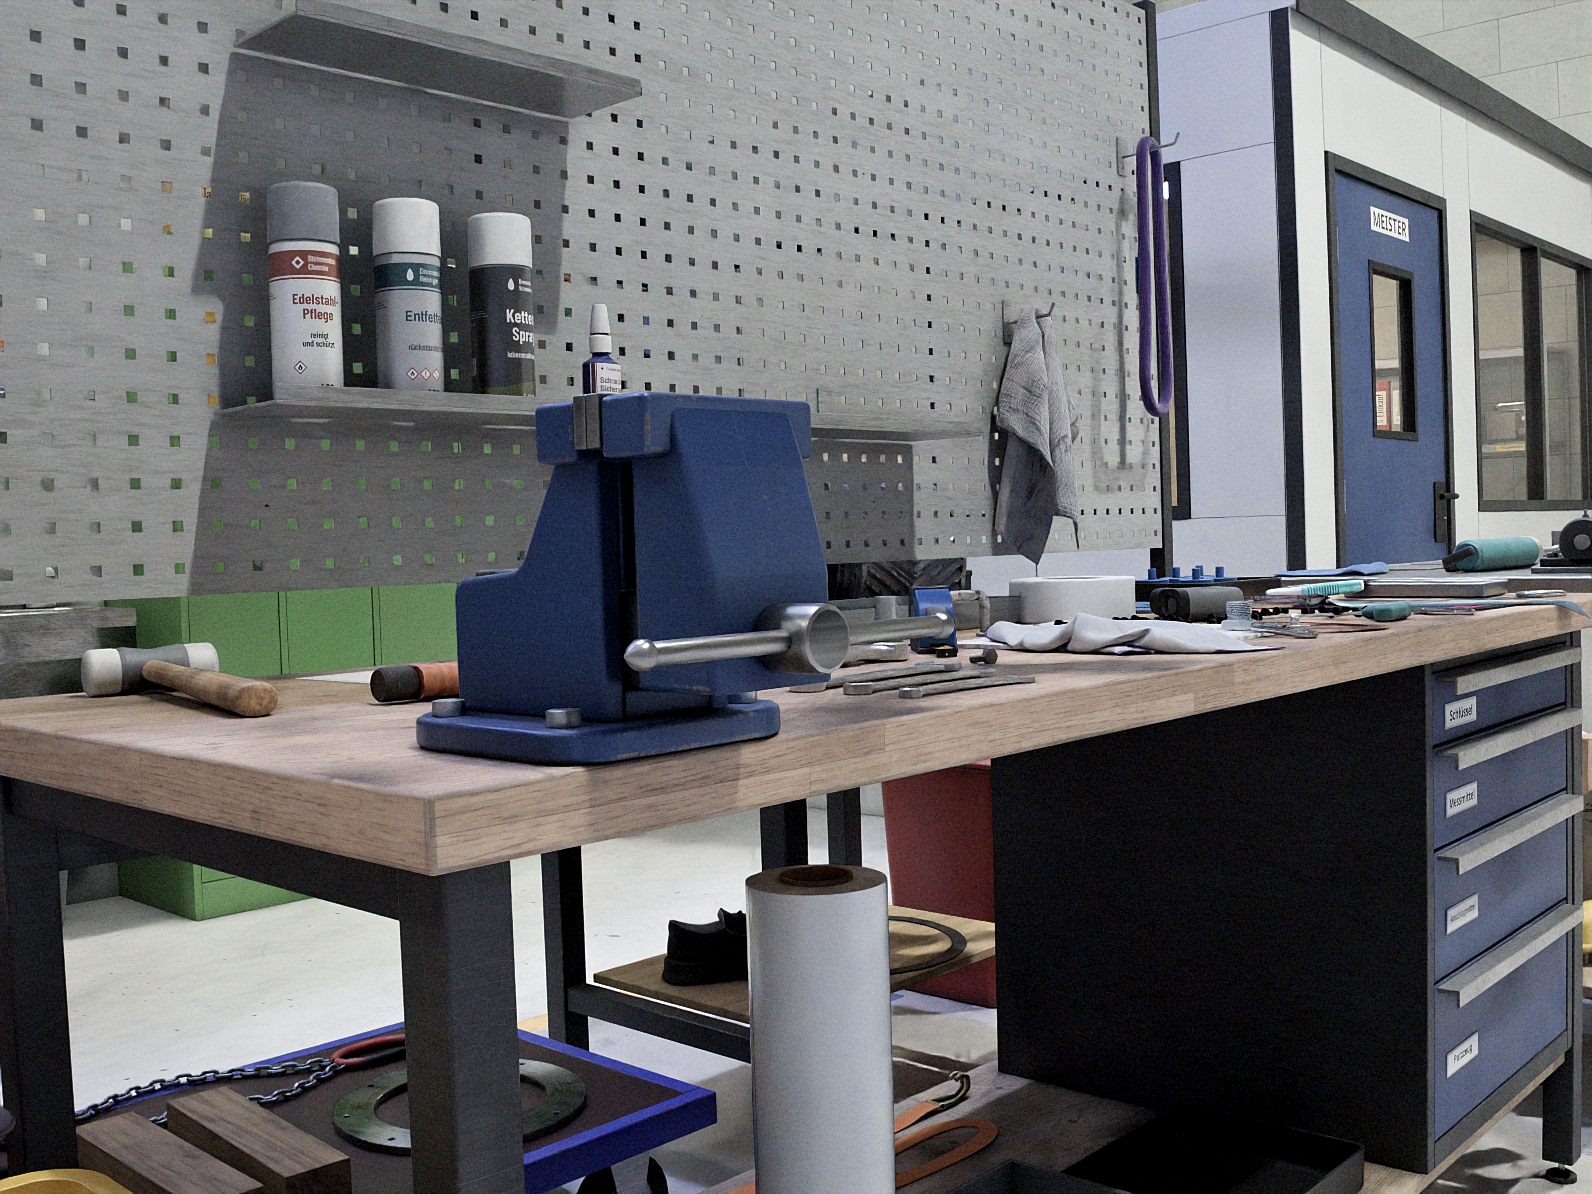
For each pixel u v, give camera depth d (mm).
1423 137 4949
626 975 2562
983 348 2254
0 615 3775
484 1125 792
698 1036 2341
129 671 1276
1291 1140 1795
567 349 5147
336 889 860
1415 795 1750
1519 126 5578
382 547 1521
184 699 1229
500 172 1625
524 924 3982
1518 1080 1989
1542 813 1993
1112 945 2037
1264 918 1885
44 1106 1221
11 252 1259
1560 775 2114
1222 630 1594
